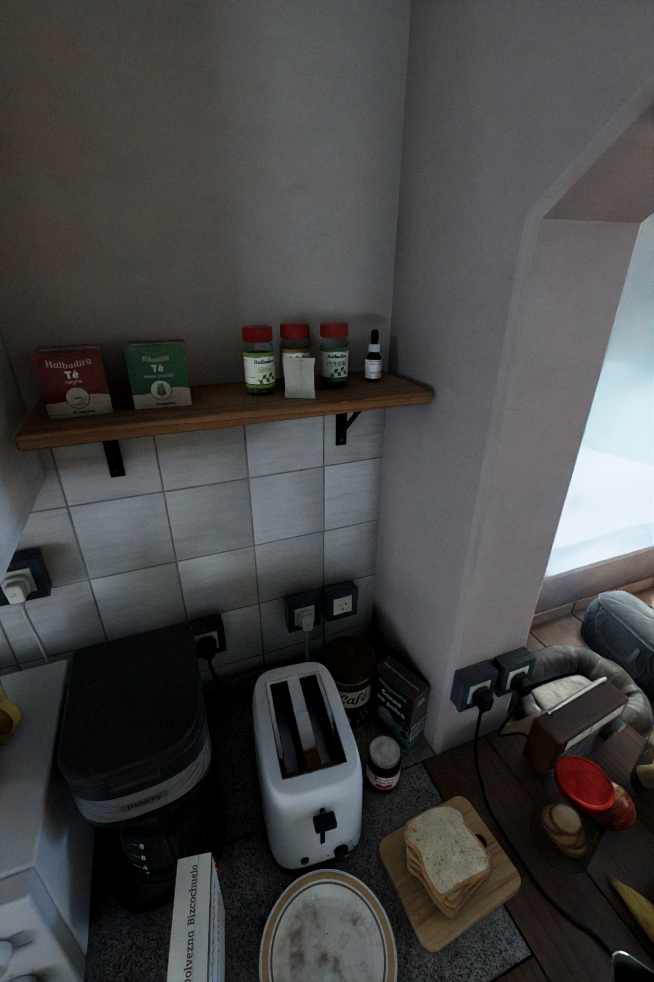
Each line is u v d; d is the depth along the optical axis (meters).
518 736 0.937
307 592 0.975
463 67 0.541
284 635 1.021
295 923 0.665
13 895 0.491
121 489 0.743
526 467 0.646
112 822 0.580
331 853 0.724
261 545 0.893
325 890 0.695
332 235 0.699
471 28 0.520
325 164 0.654
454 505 0.705
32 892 0.500
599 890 0.707
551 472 0.670
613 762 0.889
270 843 0.729
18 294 0.587
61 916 0.572
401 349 0.777
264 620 0.980
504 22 0.477
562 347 0.575
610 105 0.391
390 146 0.675
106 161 0.564
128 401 0.631
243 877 0.721
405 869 0.716
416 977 0.621
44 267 0.585
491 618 0.774
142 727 0.590
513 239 0.513
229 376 0.732
